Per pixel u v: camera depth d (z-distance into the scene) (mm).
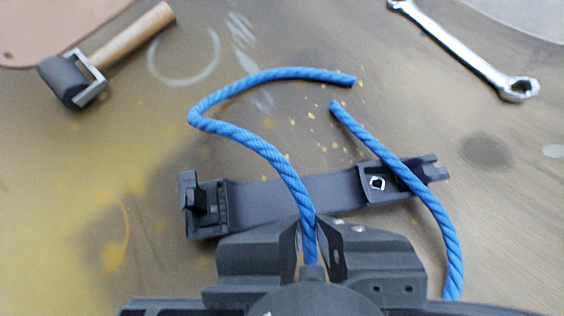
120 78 342
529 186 256
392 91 297
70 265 283
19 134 335
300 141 292
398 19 321
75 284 277
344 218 265
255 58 328
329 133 291
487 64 286
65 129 330
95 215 295
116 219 291
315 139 291
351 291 102
